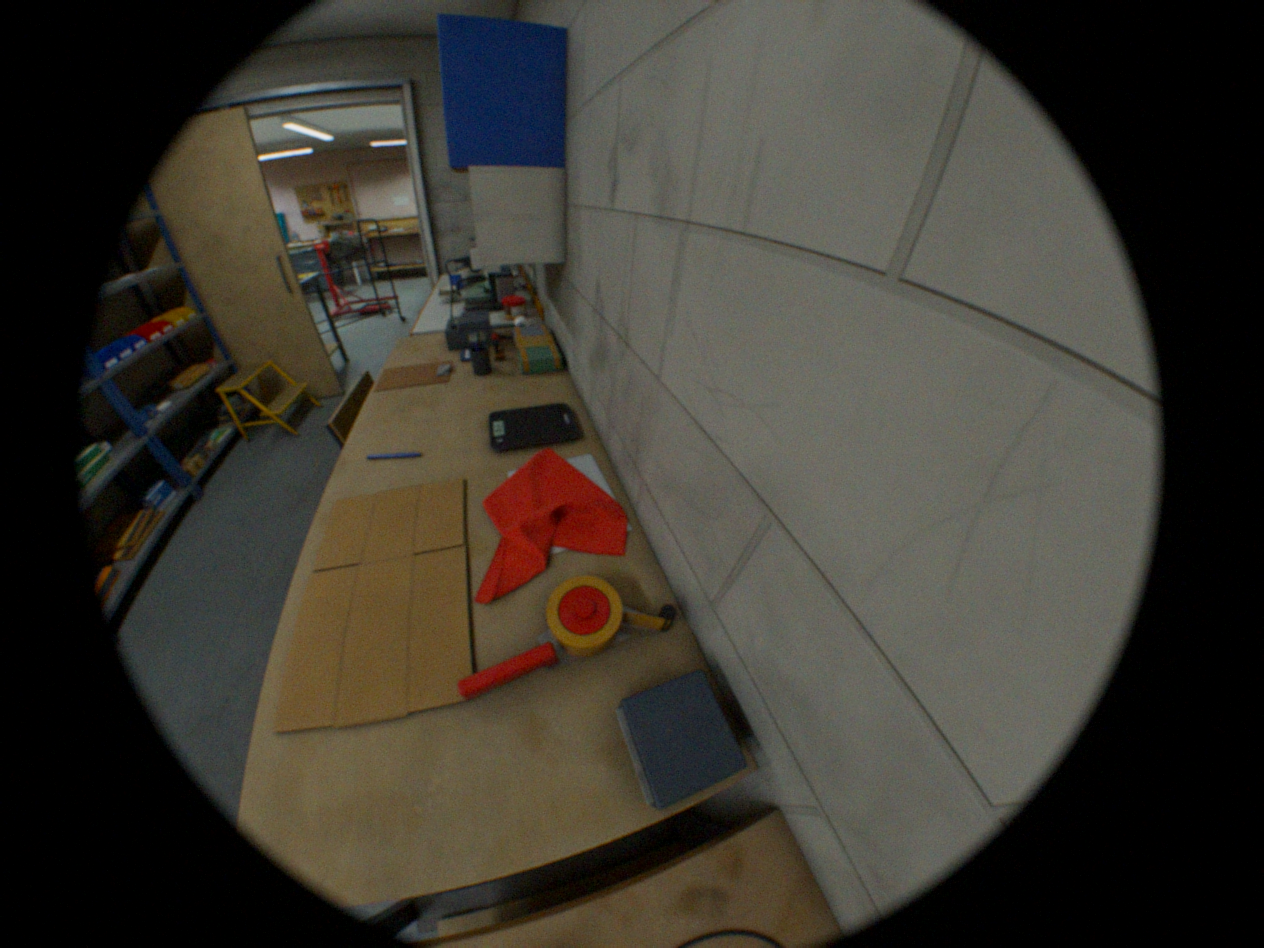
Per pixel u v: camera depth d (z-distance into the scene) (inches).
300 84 48.61
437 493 25.25
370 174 185.98
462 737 13.54
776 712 11.86
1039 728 3.76
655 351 17.76
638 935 8.13
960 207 4.37
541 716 14.77
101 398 44.63
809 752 10.04
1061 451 3.71
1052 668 3.74
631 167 16.15
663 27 10.40
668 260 14.65
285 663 14.36
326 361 89.46
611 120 17.22
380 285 213.71
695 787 10.84
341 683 14.13
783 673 11.29
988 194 3.89
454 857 9.69
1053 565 3.87
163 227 48.55
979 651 5.03
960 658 5.39
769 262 9.14
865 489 7.53
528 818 11.29
